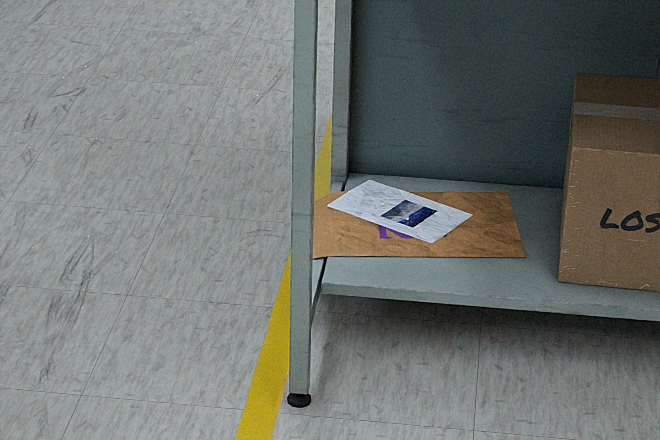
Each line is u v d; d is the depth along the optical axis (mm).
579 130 2439
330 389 2465
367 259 2550
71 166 3136
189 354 2543
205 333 2600
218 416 2394
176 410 2405
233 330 2611
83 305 2669
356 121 2791
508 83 2722
